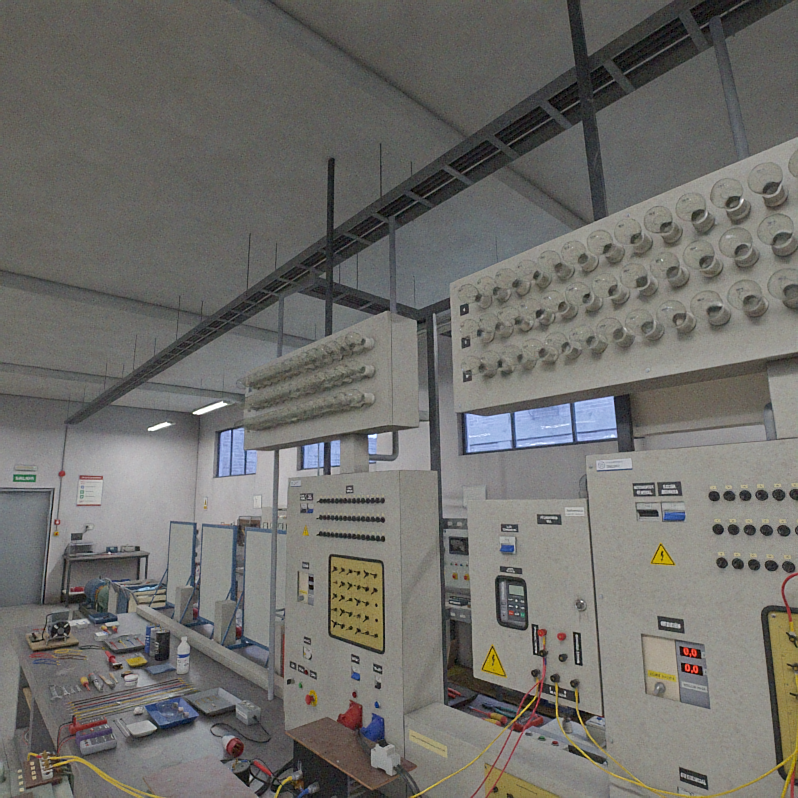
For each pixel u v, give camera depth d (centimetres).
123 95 235.3
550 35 208.3
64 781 124.9
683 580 107.9
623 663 115.1
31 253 385.5
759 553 98.1
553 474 456.3
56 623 345.3
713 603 103.0
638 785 108.9
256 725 221.8
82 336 586.6
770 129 262.7
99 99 237.0
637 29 156.0
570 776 125.3
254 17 185.1
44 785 121.1
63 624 348.0
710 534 105.1
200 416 1130.8
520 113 188.7
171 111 246.8
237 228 358.7
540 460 468.2
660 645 110.5
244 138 267.8
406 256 406.3
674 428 136.5
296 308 514.0
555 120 192.6
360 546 192.3
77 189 307.1
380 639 178.3
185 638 293.9
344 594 196.8
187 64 219.4
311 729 164.6
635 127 262.8
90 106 241.1
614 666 116.5
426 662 175.3
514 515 142.5
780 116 253.0
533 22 202.2
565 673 125.3
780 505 96.5
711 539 104.8
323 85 216.7
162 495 1050.5
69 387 850.6
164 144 270.3
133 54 212.9
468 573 480.3
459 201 330.6
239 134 264.6
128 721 224.7
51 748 316.9
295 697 213.2
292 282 334.5
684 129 263.9
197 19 183.5
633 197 327.0
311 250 296.3
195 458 1109.9
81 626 390.9
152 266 414.0
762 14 146.4
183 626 376.9
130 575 985.0
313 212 340.7
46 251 383.2
